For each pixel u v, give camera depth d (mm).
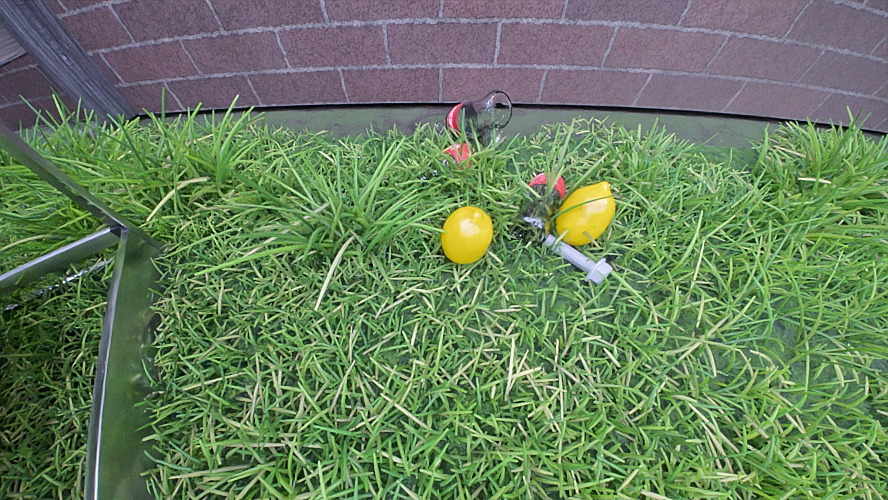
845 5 354
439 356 225
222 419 205
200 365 239
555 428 208
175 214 335
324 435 206
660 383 224
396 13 440
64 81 486
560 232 304
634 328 239
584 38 454
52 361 244
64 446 186
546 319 252
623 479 185
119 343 209
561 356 241
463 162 339
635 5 407
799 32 401
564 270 296
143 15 435
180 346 237
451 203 360
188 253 323
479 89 542
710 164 400
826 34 395
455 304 264
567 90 533
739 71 469
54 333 249
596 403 197
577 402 209
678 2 397
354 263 303
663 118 548
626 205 309
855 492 147
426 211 244
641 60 475
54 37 422
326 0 426
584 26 439
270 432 190
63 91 547
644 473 174
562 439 193
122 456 168
